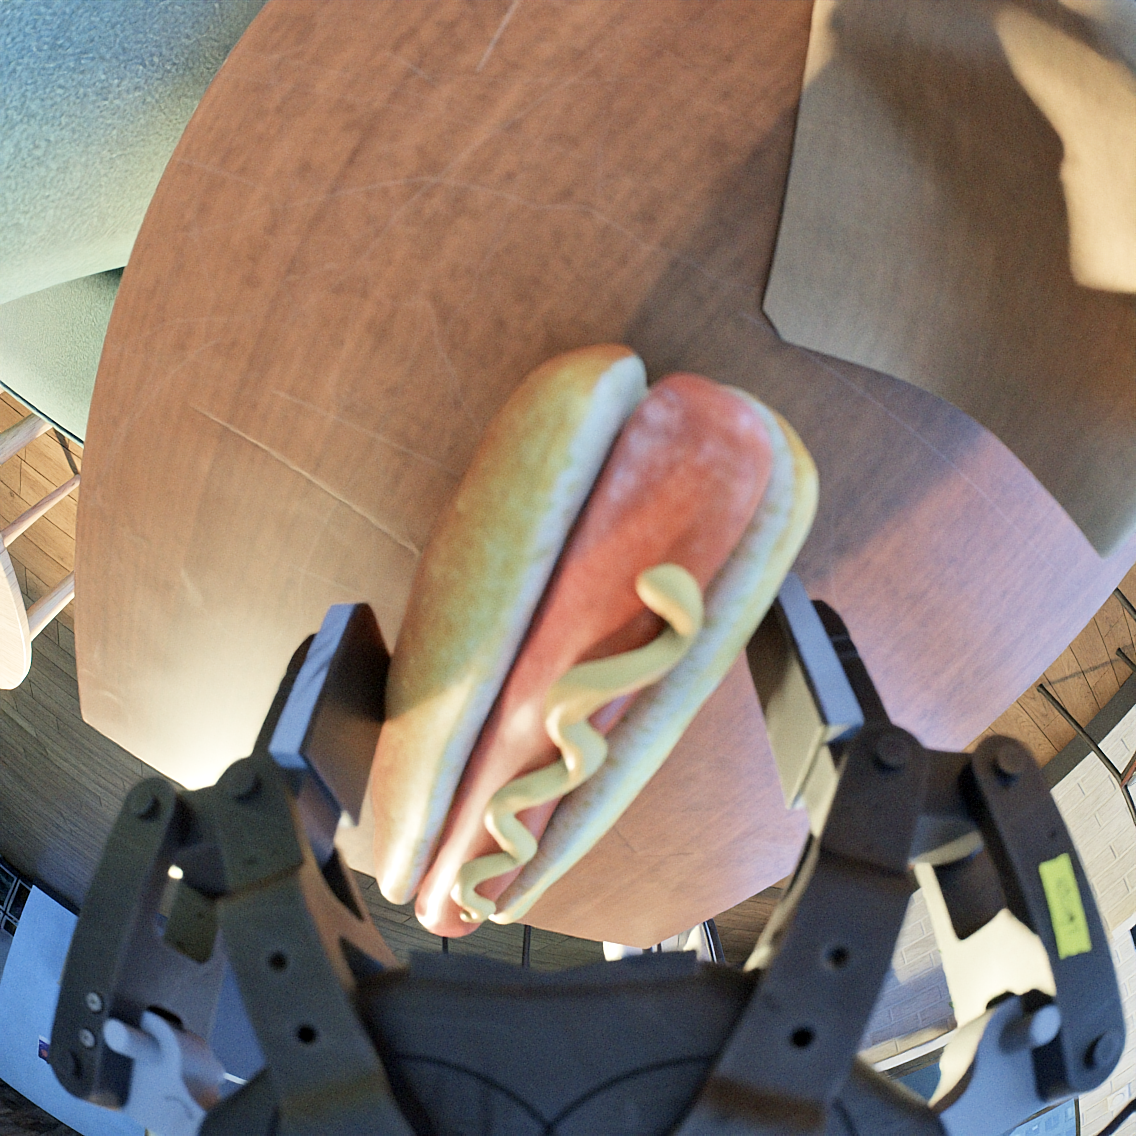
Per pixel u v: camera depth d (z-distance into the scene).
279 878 0.052
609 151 0.078
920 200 0.071
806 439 0.107
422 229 0.086
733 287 0.091
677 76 0.069
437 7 0.059
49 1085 1.213
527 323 0.096
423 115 0.073
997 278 0.070
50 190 0.064
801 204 0.079
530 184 0.082
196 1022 0.050
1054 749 1.367
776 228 0.084
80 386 0.200
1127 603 0.780
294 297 0.091
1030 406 0.074
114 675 0.148
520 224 0.086
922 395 0.100
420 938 1.933
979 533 0.118
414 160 0.078
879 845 0.053
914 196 0.071
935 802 0.060
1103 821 1.073
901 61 0.051
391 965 0.066
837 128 0.069
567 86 0.071
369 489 0.114
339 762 0.084
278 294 0.090
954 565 0.123
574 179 0.081
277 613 0.131
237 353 0.096
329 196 0.081
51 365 0.190
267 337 0.095
